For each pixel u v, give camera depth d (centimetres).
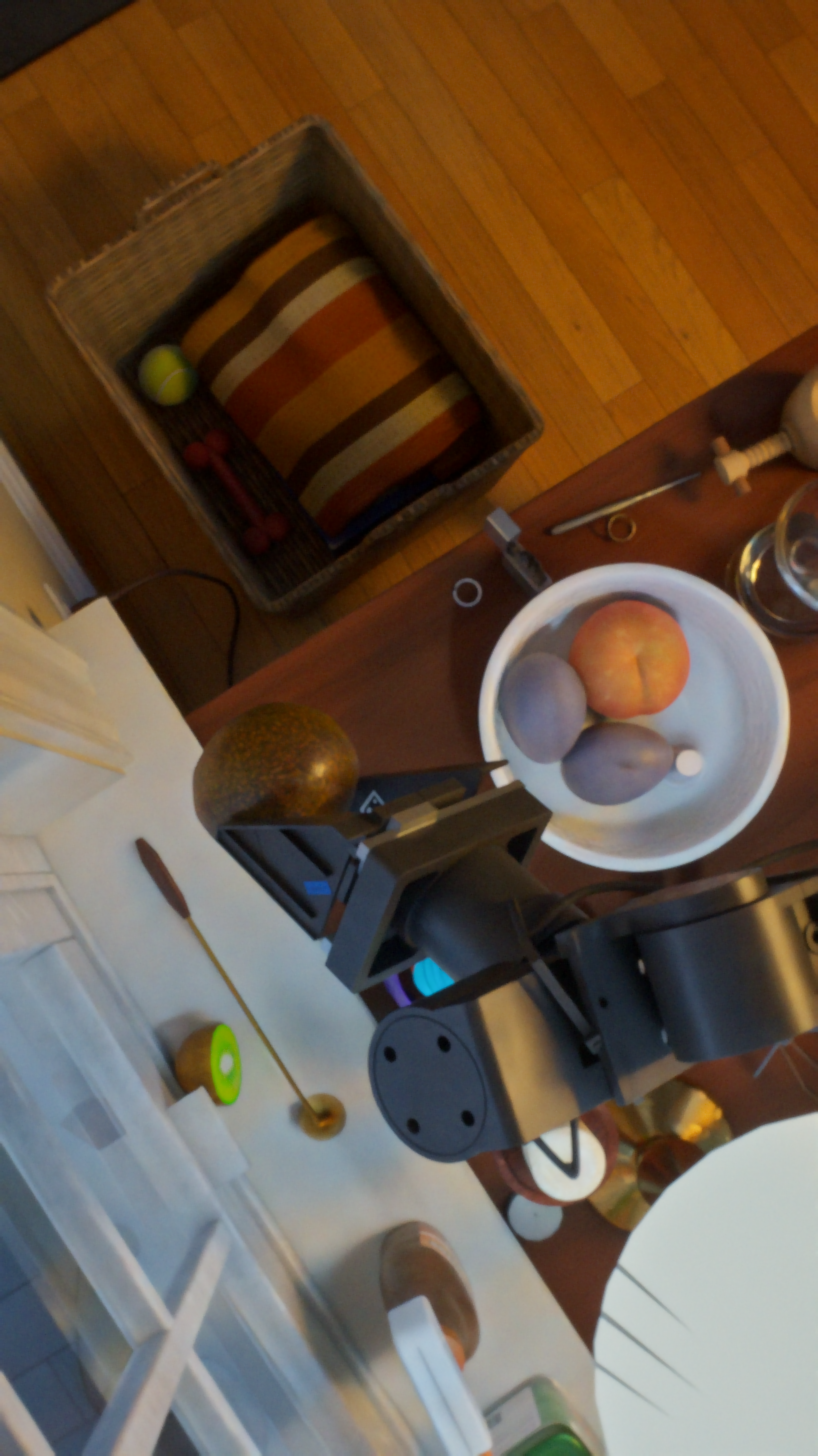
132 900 106.6
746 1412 52.0
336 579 155.6
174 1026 106.1
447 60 175.7
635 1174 106.0
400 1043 57.1
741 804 104.8
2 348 173.6
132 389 172.7
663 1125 106.5
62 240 174.3
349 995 106.4
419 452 156.9
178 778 107.0
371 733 111.4
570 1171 65.4
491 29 176.0
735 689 110.2
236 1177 102.8
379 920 63.2
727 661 109.7
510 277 174.4
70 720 90.2
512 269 174.4
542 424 148.7
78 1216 72.9
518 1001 56.0
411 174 175.0
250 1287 95.4
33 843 105.4
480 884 63.9
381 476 157.6
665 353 174.0
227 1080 102.8
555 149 175.2
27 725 75.6
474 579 112.0
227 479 169.7
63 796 99.1
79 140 175.0
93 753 94.2
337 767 71.1
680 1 176.3
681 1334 57.2
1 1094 73.2
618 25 176.1
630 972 58.5
